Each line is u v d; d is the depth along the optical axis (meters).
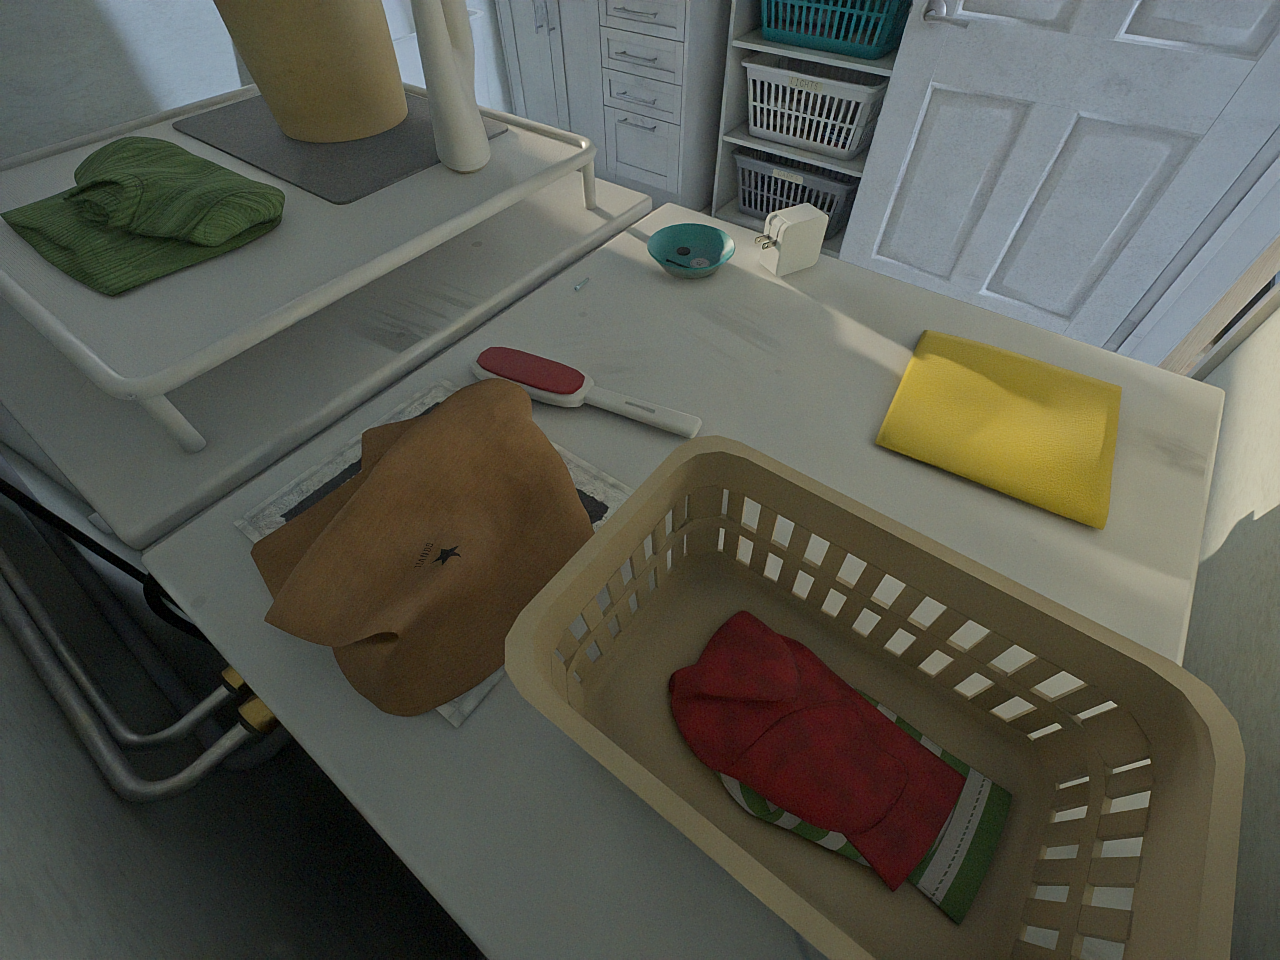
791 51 2.076
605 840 0.326
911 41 1.595
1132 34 1.343
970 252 1.848
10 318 0.654
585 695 0.365
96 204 0.606
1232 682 0.496
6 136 1.605
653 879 0.314
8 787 0.341
